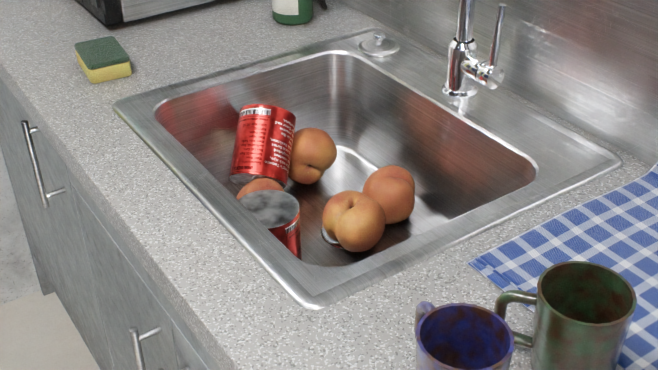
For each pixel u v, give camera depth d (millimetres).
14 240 2063
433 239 887
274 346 758
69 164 1082
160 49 1319
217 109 1227
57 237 1634
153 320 1146
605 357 672
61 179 1387
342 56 1302
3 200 1993
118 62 1217
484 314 665
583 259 851
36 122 1186
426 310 685
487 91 1177
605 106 1042
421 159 1217
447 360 700
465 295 814
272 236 895
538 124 1096
